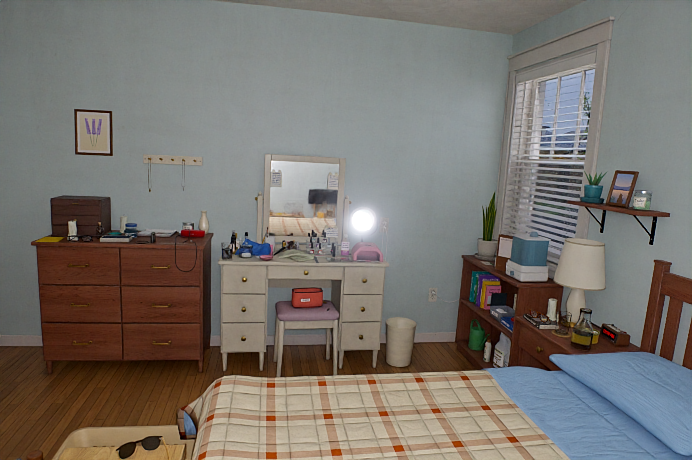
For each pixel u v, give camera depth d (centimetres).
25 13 279.2
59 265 263.3
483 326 354.3
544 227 300.4
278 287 335.5
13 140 290.1
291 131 321.1
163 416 241.2
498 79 341.5
